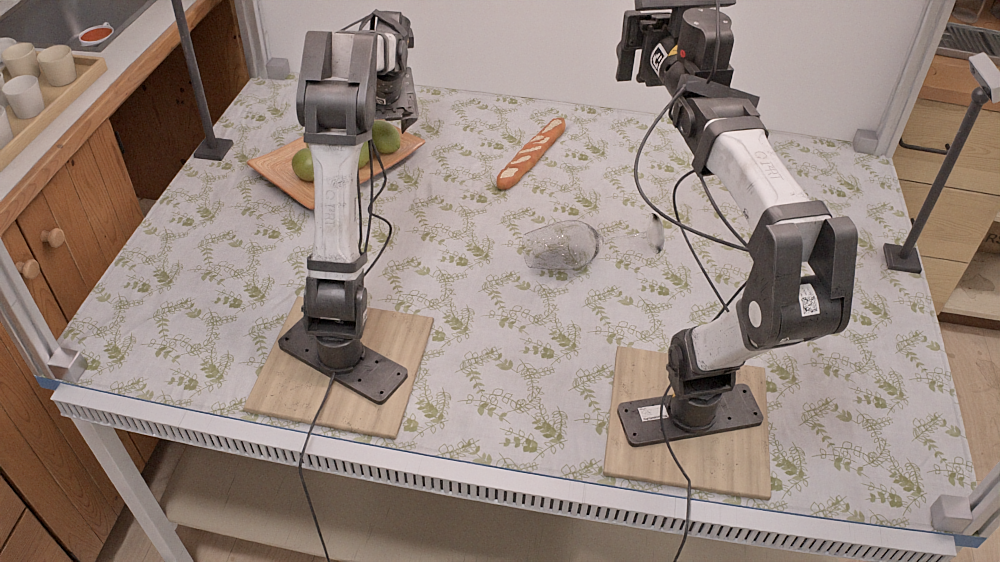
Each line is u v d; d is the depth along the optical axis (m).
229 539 1.751
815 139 1.608
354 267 1.052
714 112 0.866
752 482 1.028
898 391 1.150
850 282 0.746
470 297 1.271
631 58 1.032
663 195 1.463
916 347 1.212
